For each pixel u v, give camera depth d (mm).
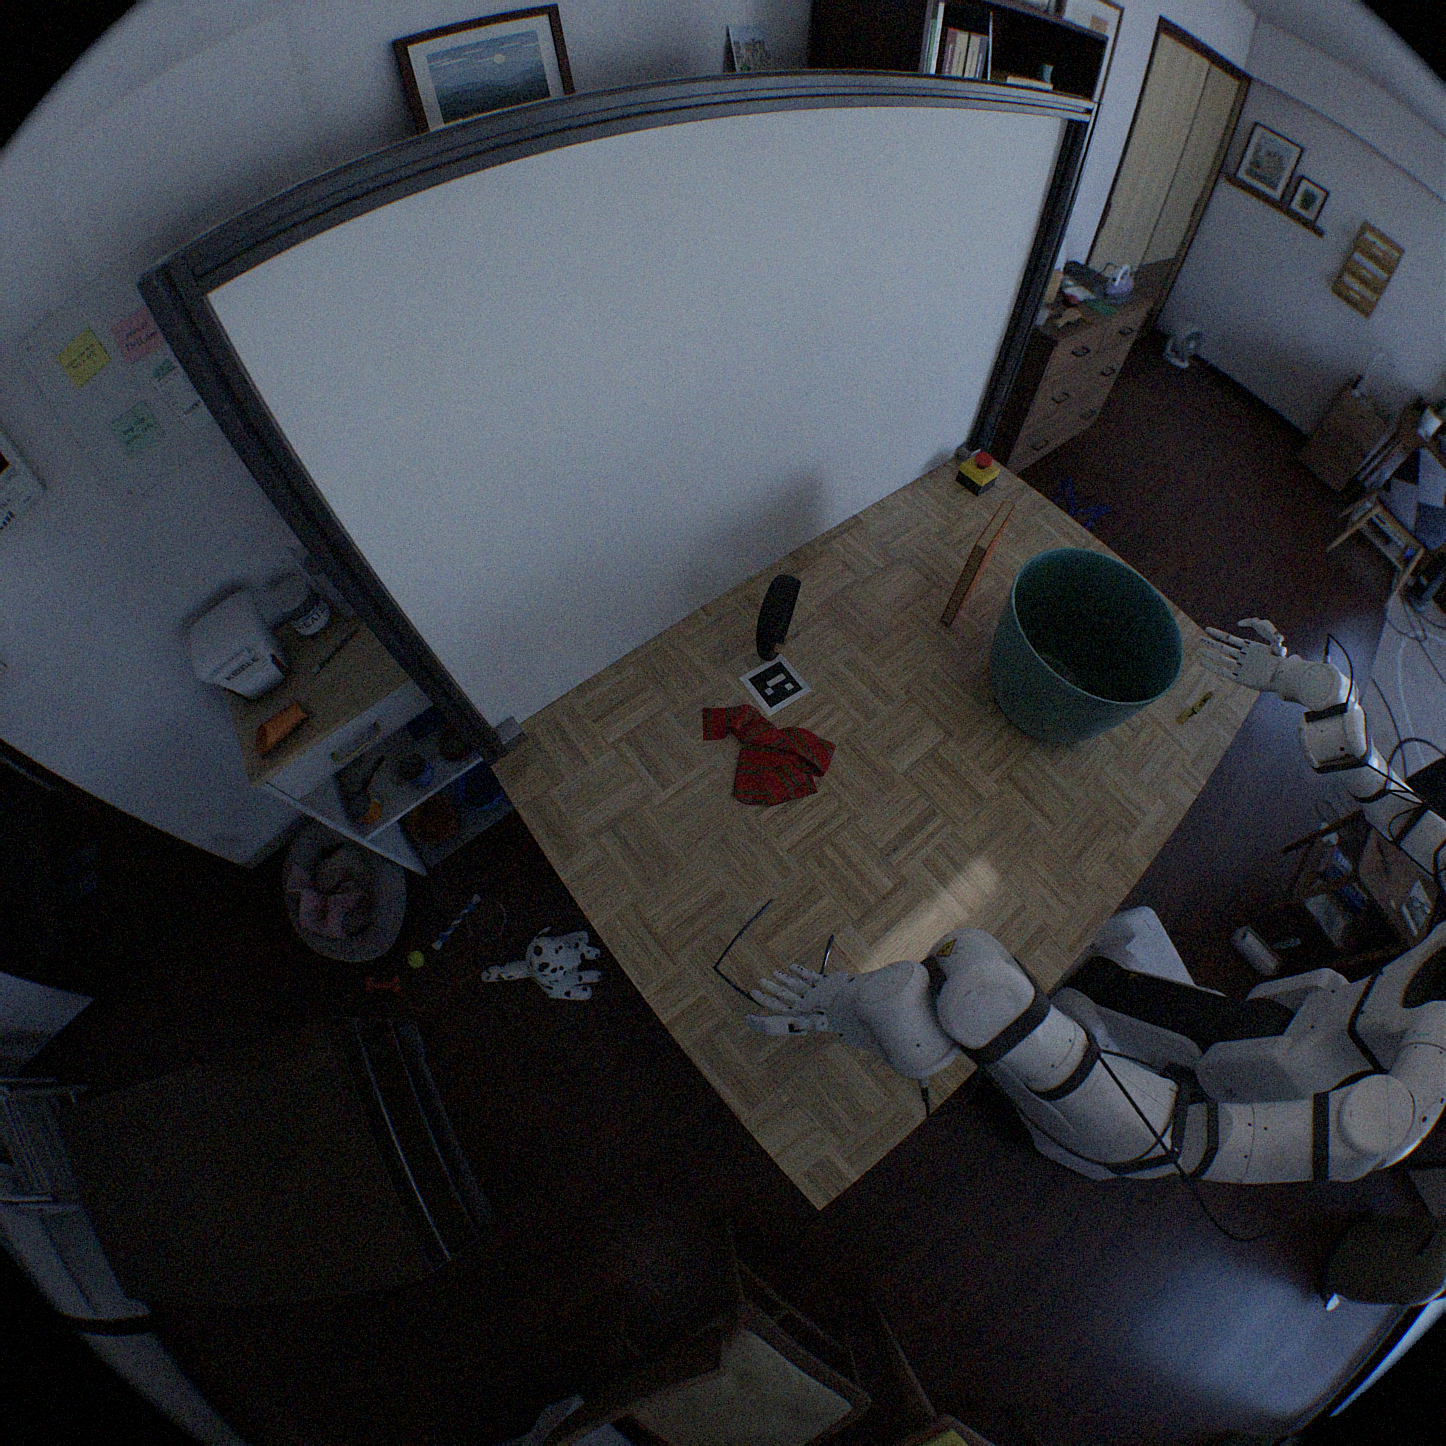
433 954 1533
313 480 484
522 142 356
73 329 466
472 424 572
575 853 909
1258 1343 823
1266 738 1896
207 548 911
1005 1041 468
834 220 648
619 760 986
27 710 738
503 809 1748
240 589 1022
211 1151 852
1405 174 1266
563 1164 1282
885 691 1056
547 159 407
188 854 1368
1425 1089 308
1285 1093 600
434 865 1657
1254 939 1487
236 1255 731
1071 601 1013
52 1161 758
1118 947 1163
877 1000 504
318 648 1102
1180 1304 990
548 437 649
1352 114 1221
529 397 594
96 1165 732
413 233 388
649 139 444
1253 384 3033
